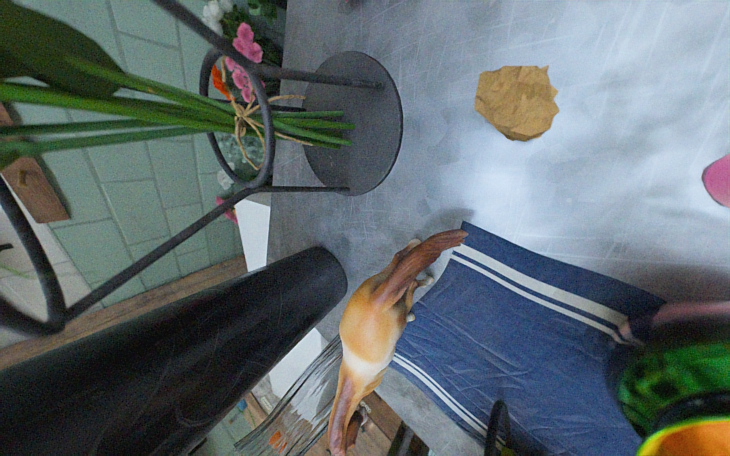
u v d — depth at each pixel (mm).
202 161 1264
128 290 1367
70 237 1017
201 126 134
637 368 116
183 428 164
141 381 154
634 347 121
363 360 165
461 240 177
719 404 89
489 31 155
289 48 259
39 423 124
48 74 84
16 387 131
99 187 995
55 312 100
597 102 137
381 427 1290
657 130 128
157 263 1409
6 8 73
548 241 176
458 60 170
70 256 1057
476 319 234
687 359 102
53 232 965
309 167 306
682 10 111
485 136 177
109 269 1217
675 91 120
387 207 254
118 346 162
